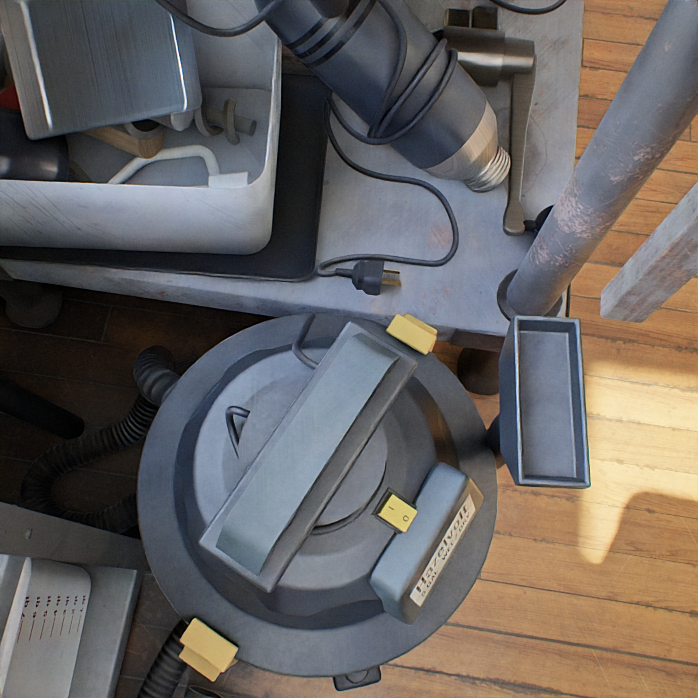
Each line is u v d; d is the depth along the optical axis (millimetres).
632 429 934
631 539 888
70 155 765
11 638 567
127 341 965
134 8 599
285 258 733
